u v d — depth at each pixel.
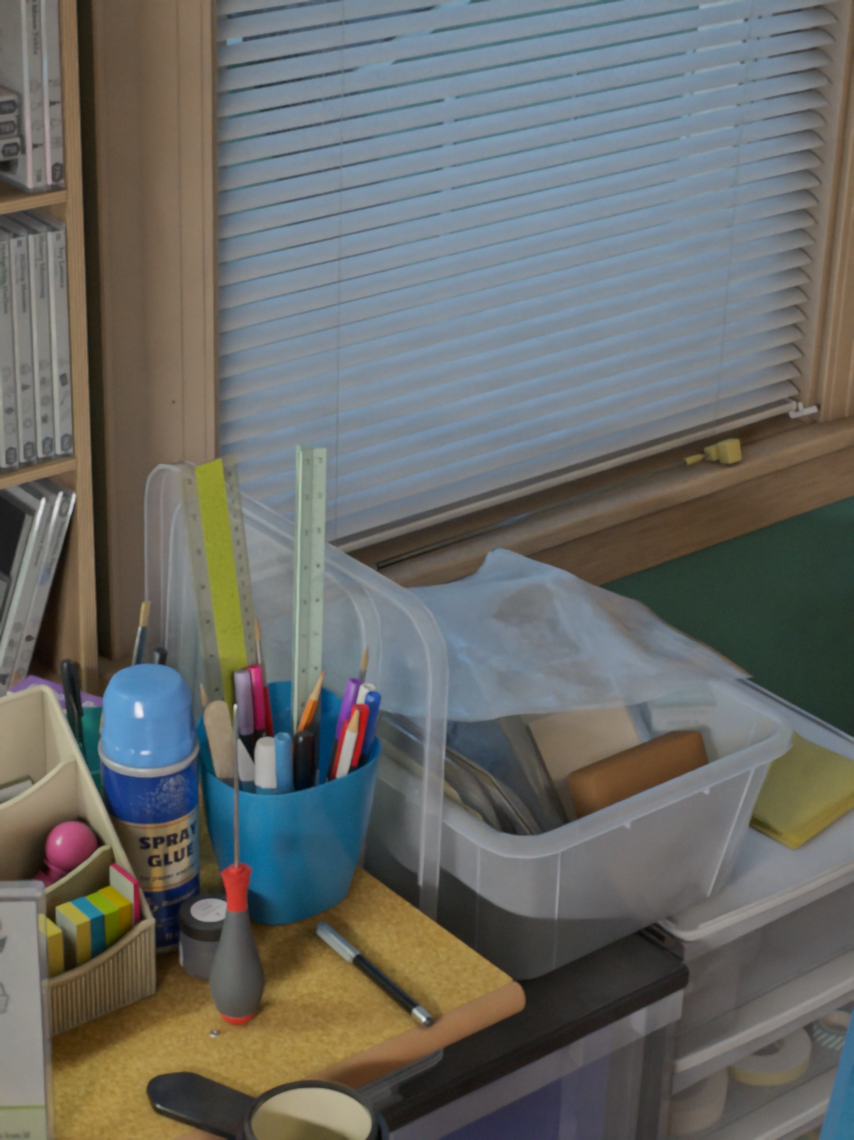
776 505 2.730
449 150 2.295
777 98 2.560
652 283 2.514
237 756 1.573
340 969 1.716
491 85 2.281
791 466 2.681
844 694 2.971
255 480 2.299
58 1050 1.627
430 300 2.329
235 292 2.193
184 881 1.709
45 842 1.676
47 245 1.852
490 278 2.377
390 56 2.195
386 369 2.334
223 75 2.103
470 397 2.437
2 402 1.876
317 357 2.288
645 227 2.475
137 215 2.047
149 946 1.665
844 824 2.137
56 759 1.704
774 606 2.820
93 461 2.132
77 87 1.810
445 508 2.454
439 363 2.364
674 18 2.414
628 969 1.931
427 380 2.371
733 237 2.574
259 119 2.142
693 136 2.504
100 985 1.648
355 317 2.280
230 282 2.171
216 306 2.157
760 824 2.126
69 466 1.932
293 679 1.778
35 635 1.974
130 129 2.012
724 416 2.658
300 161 2.184
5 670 1.966
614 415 2.574
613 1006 1.891
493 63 2.271
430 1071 1.811
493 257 2.368
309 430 2.305
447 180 2.295
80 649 2.013
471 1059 1.825
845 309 2.686
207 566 1.715
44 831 1.685
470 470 2.451
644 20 2.399
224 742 1.700
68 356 1.897
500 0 2.274
